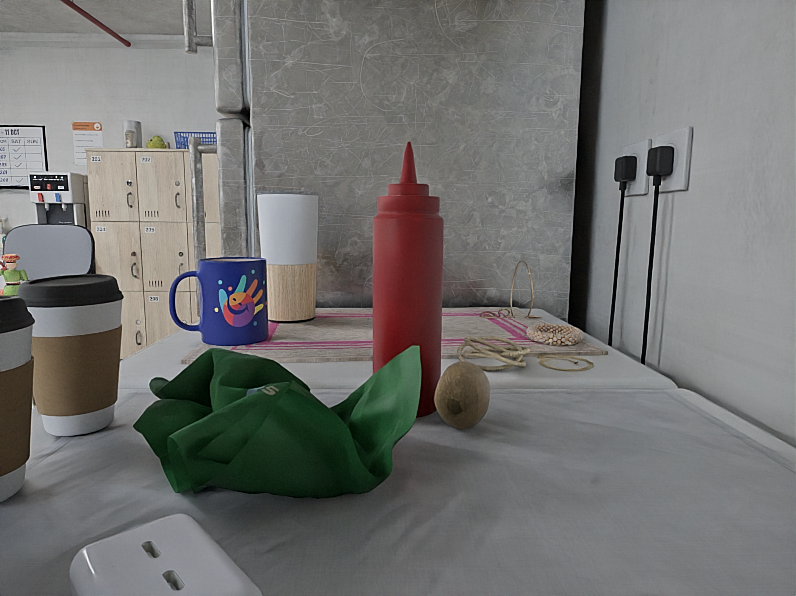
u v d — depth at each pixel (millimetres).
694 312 710
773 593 219
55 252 2668
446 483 308
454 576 228
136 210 3542
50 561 236
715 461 341
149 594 135
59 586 220
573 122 967
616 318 947
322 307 1004
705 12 688
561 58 951
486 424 400
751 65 601
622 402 452
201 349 614
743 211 614
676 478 317
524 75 953
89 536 255
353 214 981
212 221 3564
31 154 3833
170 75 3789
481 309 913
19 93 3783
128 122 3580
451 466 330
